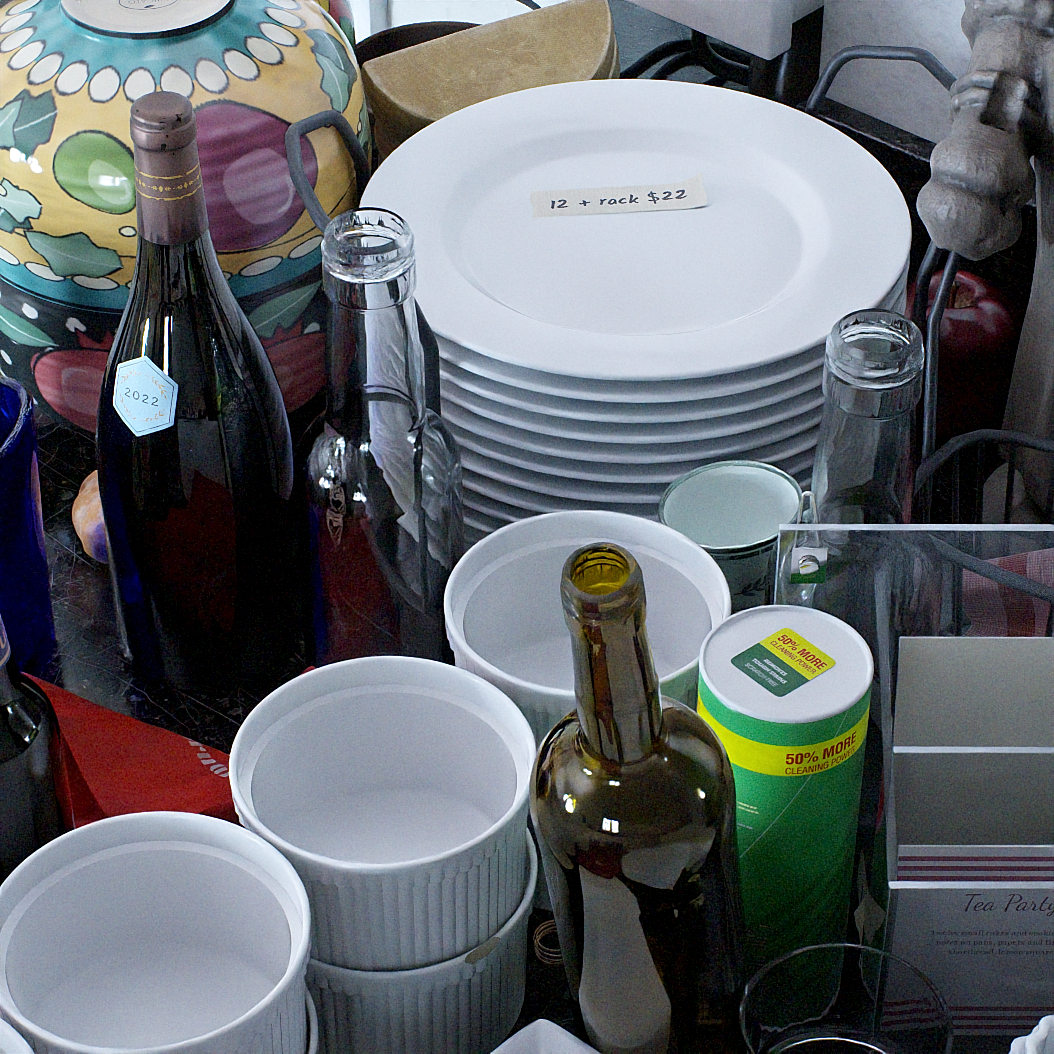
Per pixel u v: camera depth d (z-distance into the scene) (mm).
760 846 1060
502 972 1099
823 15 1501
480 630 1185
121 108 1288
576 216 1339
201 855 1045
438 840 1125
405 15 2014
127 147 1283
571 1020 1136
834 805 1053
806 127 1378
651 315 1272
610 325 1265
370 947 1055
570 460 1256
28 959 1032
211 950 1076
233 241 1312
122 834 1045
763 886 1073
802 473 1284
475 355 1242
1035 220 1439
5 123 1303
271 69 1315
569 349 1228
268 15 1342
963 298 1420
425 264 1285
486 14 1952
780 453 1258
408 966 1062
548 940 1171
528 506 1266
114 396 1210
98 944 1066
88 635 1327
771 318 1250
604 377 1210
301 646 1320
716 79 1742
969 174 1179
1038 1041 980
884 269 1276
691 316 1271
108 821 1039
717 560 1181
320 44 1344
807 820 1051
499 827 1037
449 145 1368
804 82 1629
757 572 1188
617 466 1252
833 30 1500
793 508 1205
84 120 1288
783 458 1259
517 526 1180
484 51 1449
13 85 1308
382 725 1127
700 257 1310
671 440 1231
